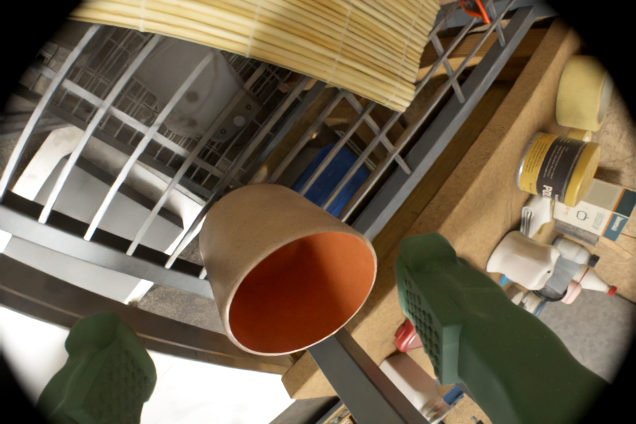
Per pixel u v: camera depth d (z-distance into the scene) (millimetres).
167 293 1070
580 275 570
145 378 71
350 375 168
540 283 301
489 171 223
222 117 131
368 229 236
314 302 158
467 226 249
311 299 160
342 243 151
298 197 135
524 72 226
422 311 60
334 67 137
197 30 99
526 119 221
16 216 98
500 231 311
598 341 675
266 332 133
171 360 191
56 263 584
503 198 269
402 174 238
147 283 853
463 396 1916
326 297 156
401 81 162
